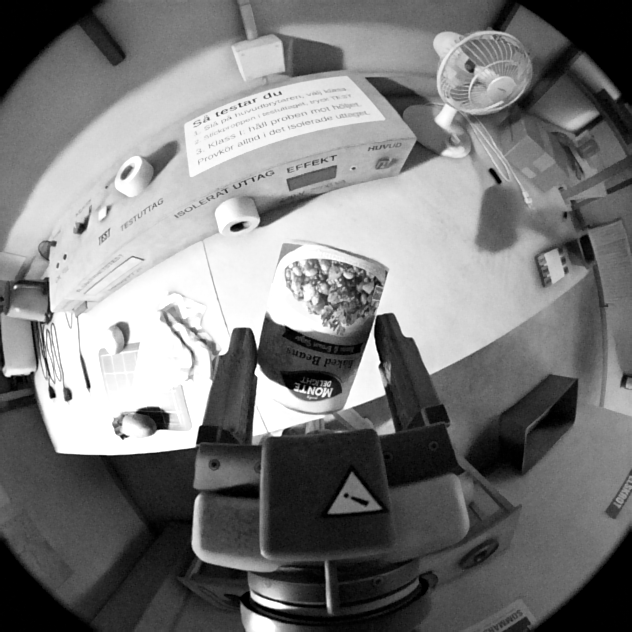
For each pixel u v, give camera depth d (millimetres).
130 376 458
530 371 1299
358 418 1199
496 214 438
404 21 172
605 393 1143
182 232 388
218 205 358
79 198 327
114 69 124
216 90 330
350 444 55
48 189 259
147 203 318
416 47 259
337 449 54
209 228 422
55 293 326
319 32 224
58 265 324
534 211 433
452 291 441
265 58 243
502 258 437
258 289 452
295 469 51
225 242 455
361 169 390
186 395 455
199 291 456
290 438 58
